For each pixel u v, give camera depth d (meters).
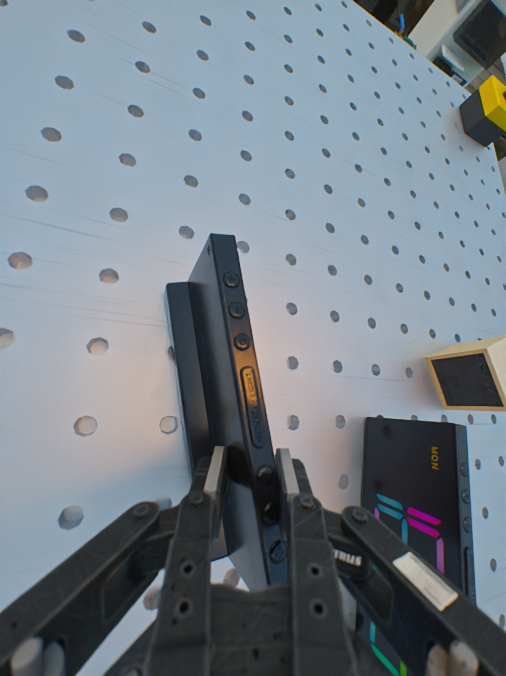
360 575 0.092
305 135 0.305
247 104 0.277
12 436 0.150
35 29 0.203
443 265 0.367
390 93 0.404
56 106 0.197
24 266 0.179
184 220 0.221
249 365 0.128
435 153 0.424
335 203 0.302
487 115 0.454
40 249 0.174
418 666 0.070
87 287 0.181
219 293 0.131
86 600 0.070
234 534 0.146
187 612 0.060
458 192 0.428
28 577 0.141
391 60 0.427
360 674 0.055
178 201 0.222
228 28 0.289
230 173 0.250
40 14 0.207
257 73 0.293
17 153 0.180
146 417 0.180
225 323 0.129
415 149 0.400
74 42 0.213
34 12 0.205
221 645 0.059
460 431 0.182
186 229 0.226
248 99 0.279
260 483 0.118
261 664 0.056
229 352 0.127
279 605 0.067
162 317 0.198
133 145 0.216
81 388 0.168
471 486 0.298
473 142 0.493
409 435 0.210
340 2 0.399
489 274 0.415
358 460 0.243
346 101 0.352
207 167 0.241
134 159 0.216
